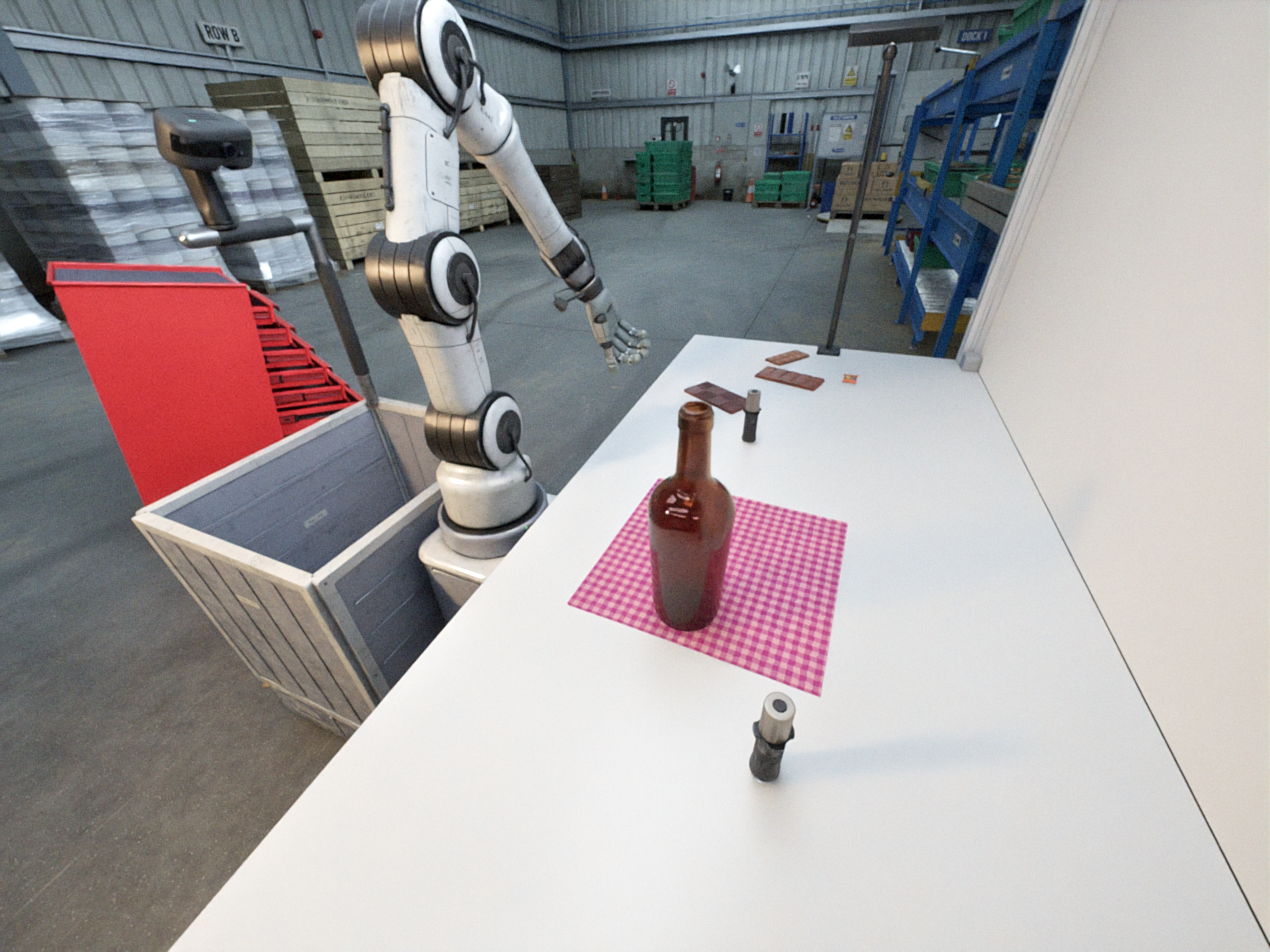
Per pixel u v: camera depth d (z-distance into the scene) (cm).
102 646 148.2
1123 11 83.0
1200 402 50.4
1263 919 35.4
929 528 72.6
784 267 581.6
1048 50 180.0
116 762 119.7
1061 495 72.8
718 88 1186.1
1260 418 43.4
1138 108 72.6
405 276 60.1
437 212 61.0
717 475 85.3
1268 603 39.5
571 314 434.4
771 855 39.6
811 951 34.9
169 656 144.8
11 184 393.9
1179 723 45.5
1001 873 38.4
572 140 1349.2
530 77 1149.2
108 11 506.0
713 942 35.4
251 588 84.5
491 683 52.9
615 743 47.3
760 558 67.9
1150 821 41.1
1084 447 69.3
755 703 50.4
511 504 83.3
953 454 89.6
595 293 103.7
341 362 345.7
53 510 206.2
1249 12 54.2
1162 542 51.7
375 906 37.4
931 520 74.1
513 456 83.3
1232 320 48.4
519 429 82.5
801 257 630.3
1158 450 54.9
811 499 79.1
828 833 40.8
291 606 81.7
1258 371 44.5
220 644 148.0
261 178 498.5
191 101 582.4
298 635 88.5
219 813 110.0
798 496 79.8
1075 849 39.6
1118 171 74.7
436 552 87.1
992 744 46.6
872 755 45.9
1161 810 41.8
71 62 490.1
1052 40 178.4
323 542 125.3
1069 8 179.8
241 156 86.0
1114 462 62.1
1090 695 50.5
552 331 395.1
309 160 553.3
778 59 1121.2
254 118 486.0
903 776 44.4
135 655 145.3
